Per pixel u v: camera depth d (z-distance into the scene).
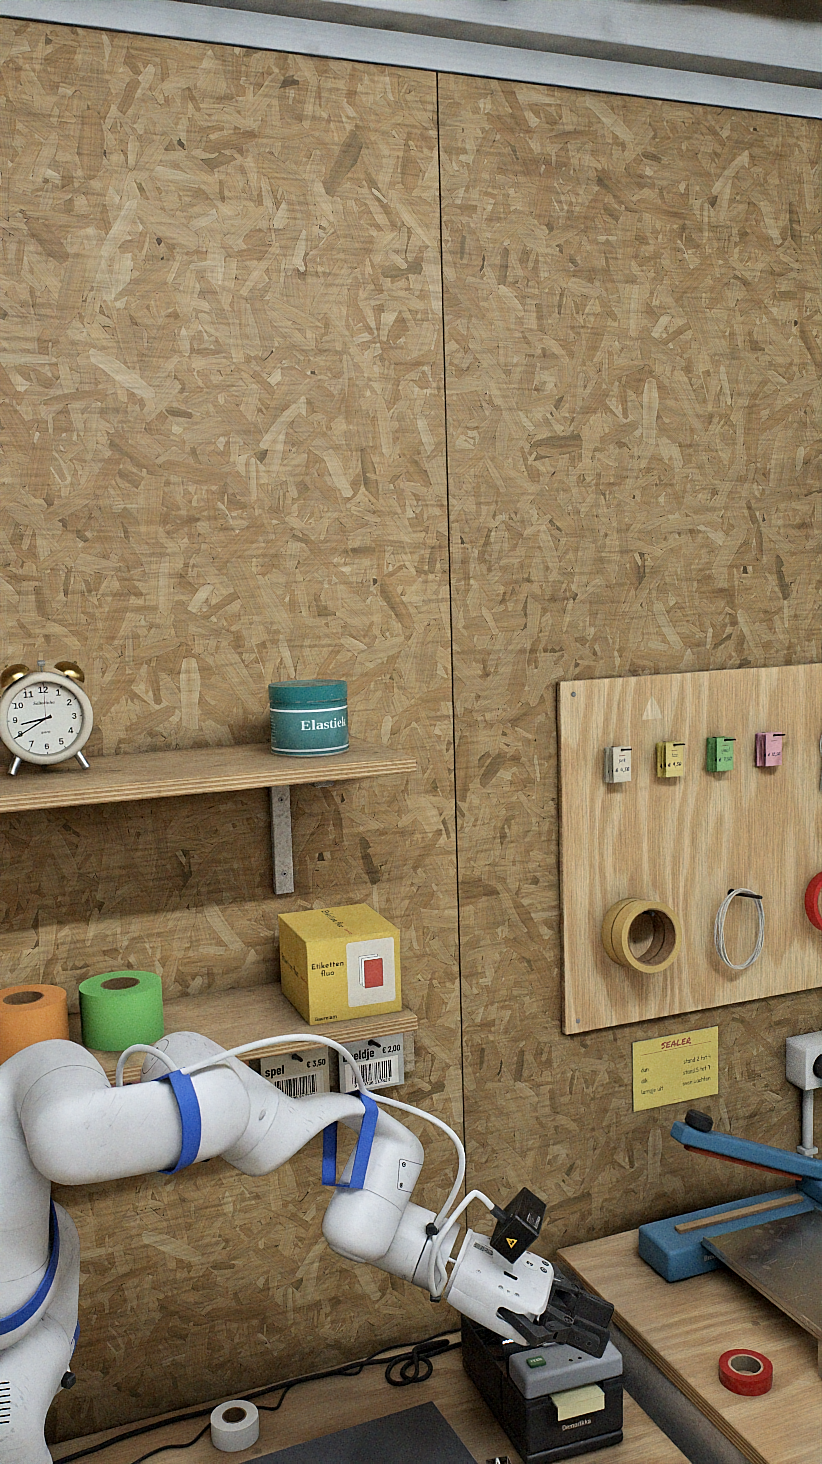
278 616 1.591
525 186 1.656
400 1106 1.331
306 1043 1.449
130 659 1.527
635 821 1.809
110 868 1.545
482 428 1.669
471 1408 1.609
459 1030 1.750
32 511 1.467
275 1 1.470
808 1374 1.530
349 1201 1.309
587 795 1.774
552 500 1.719
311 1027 1.473
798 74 1.745
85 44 1.436
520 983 1.779
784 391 1.842
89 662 1.509
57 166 1.438
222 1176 1.641
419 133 1.595
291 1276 1.693
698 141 1.746
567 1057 1.821
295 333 1.562
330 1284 1.716
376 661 1.647
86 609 1.502
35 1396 1.188
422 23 1.542
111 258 1.471
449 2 1.528
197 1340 1.652
